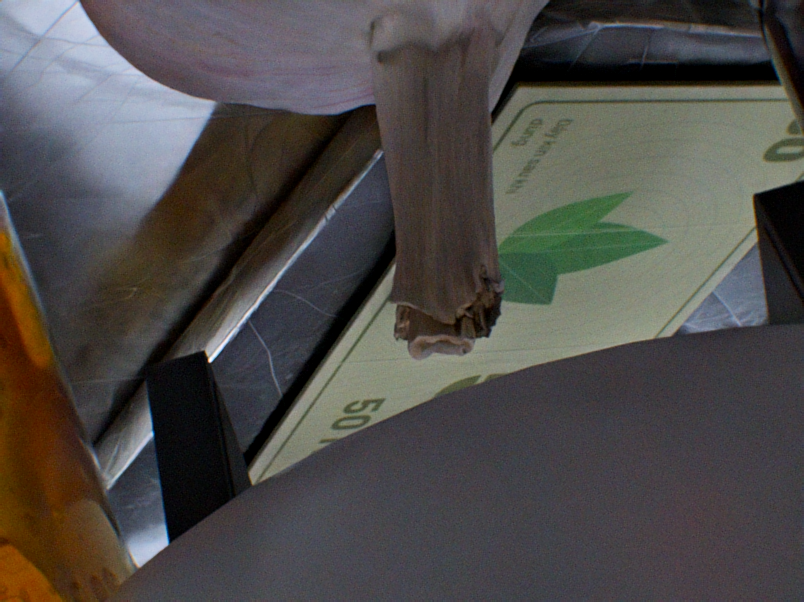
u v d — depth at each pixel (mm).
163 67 217
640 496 107
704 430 110
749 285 377
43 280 315
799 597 100
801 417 110
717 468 107
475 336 193
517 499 108
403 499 111
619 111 310
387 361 357
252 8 199
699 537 104
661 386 114
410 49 203
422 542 108
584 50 298
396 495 112
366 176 310
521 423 113
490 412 115
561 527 106
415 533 109
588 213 334
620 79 307
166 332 339
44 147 287
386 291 336
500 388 117
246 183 309
